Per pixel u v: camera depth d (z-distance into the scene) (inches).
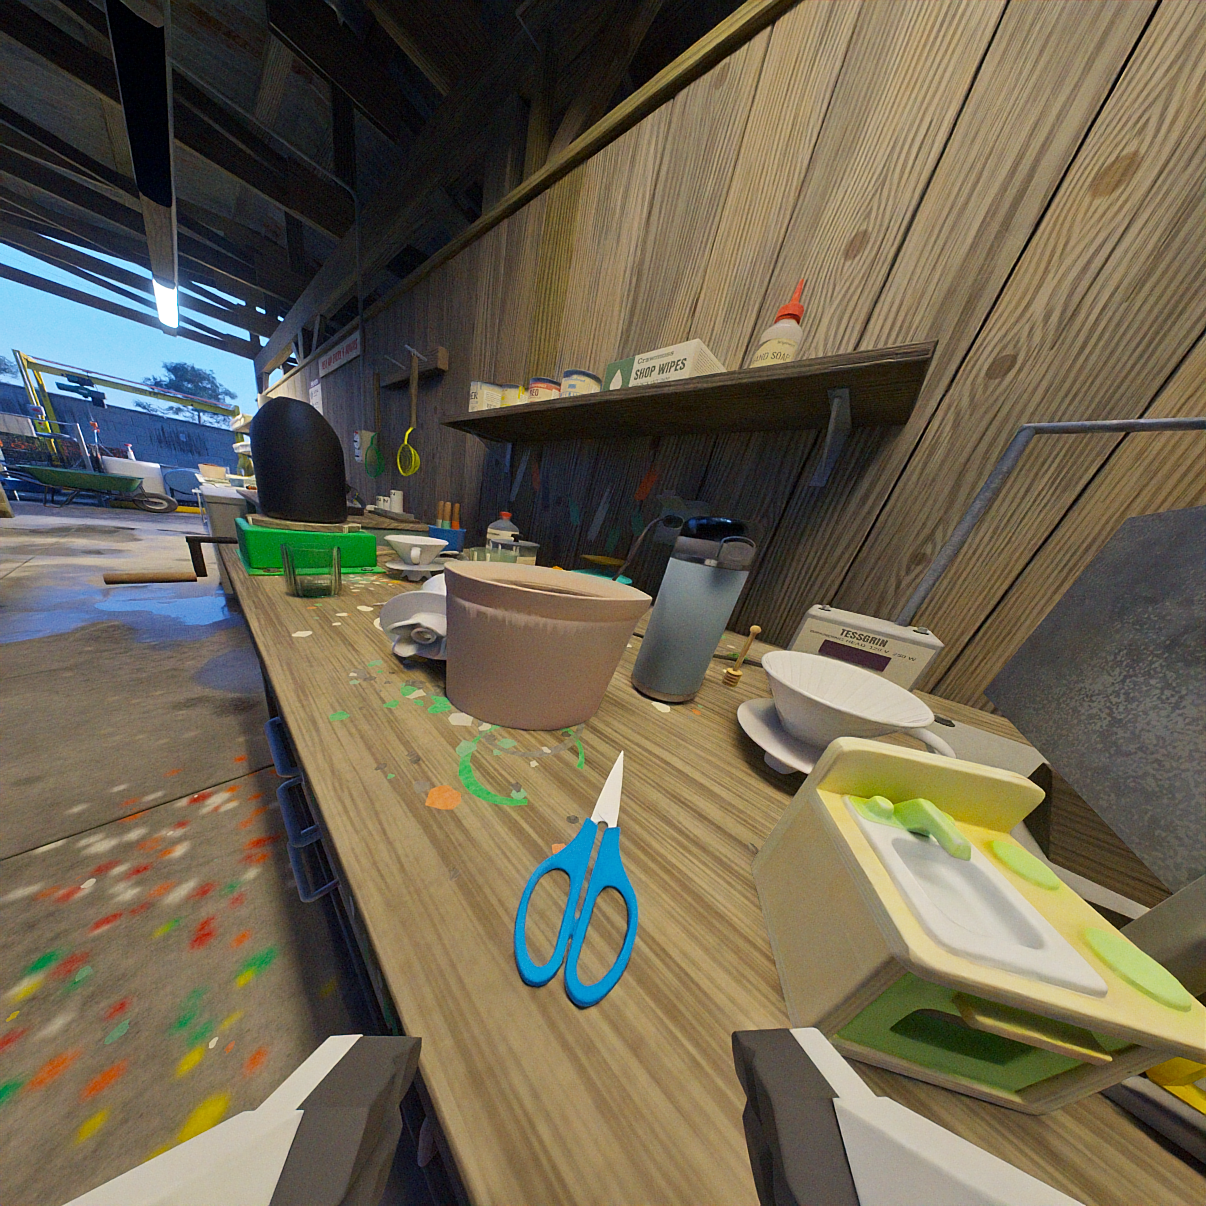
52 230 117.40
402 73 65.03
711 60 22.02
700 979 5.21
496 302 39.24
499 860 6.50
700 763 10.19
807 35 19.00
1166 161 13.01
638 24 26.73
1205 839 4.52
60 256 92.56
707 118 22.77
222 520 74.70
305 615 16.51
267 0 52.93
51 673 45.81
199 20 61.52
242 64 67.82
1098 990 3.42
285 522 22.76
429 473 56.38
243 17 60.60
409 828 6.85
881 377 14.23
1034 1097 4.24
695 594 11.57
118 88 47.71
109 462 171.95
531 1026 4.47
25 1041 17.84
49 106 78.09
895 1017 4.24
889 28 17.02
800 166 20.01
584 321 31.66
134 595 74.27
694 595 11.59
